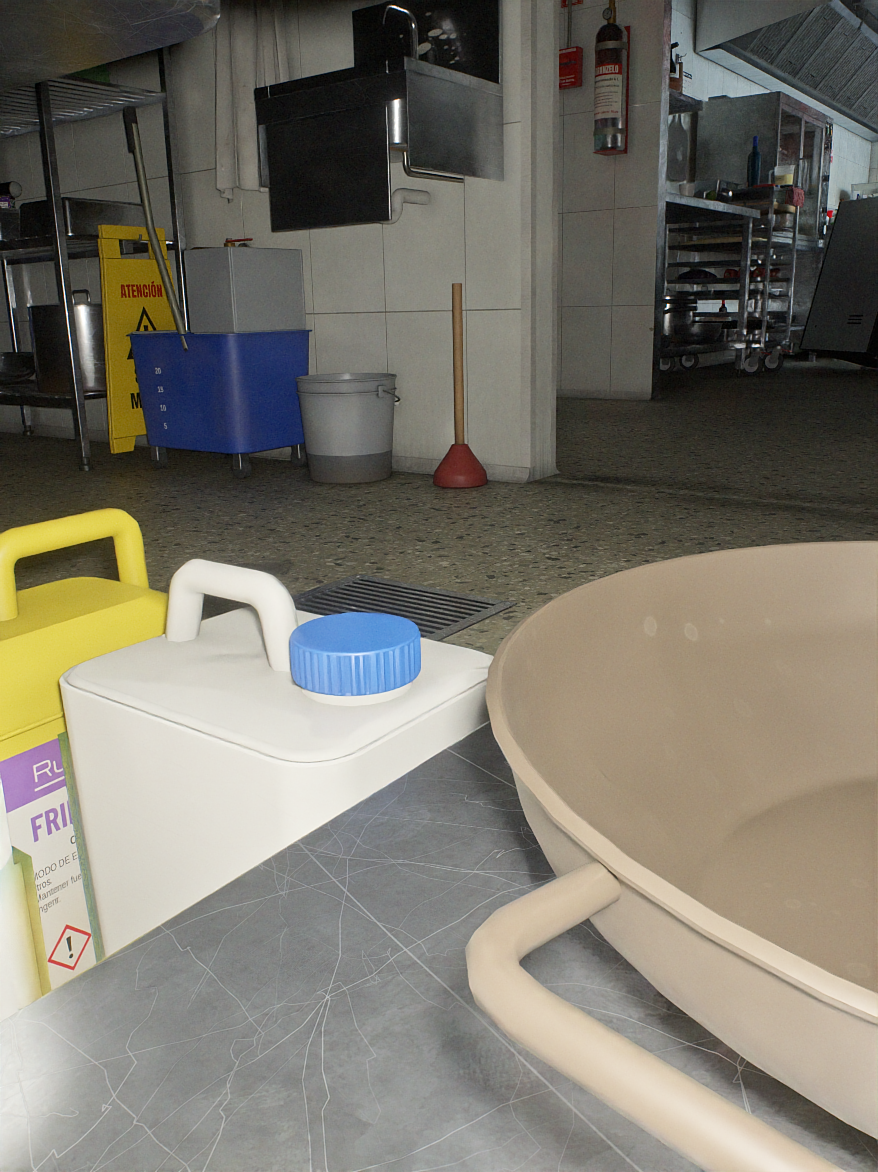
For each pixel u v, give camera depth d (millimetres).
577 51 3982
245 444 2419
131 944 264
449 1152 196
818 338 5512
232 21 2396
